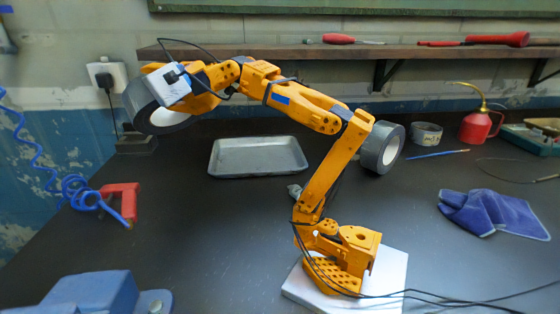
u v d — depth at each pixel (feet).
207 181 2.018
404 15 2.489
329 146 2.612
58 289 0.947
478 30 2.709
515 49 2.278
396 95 2.938
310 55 2.067
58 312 0.705
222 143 2.555
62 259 1.347
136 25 2.280
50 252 1.387
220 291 1.196
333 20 2.475
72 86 2.444
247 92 0.972
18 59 2.283
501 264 1.345
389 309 1.077
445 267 1.325
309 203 1.054
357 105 2.932
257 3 2.283
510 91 3.114
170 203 1.770
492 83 3.030
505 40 2.337
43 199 2.966
